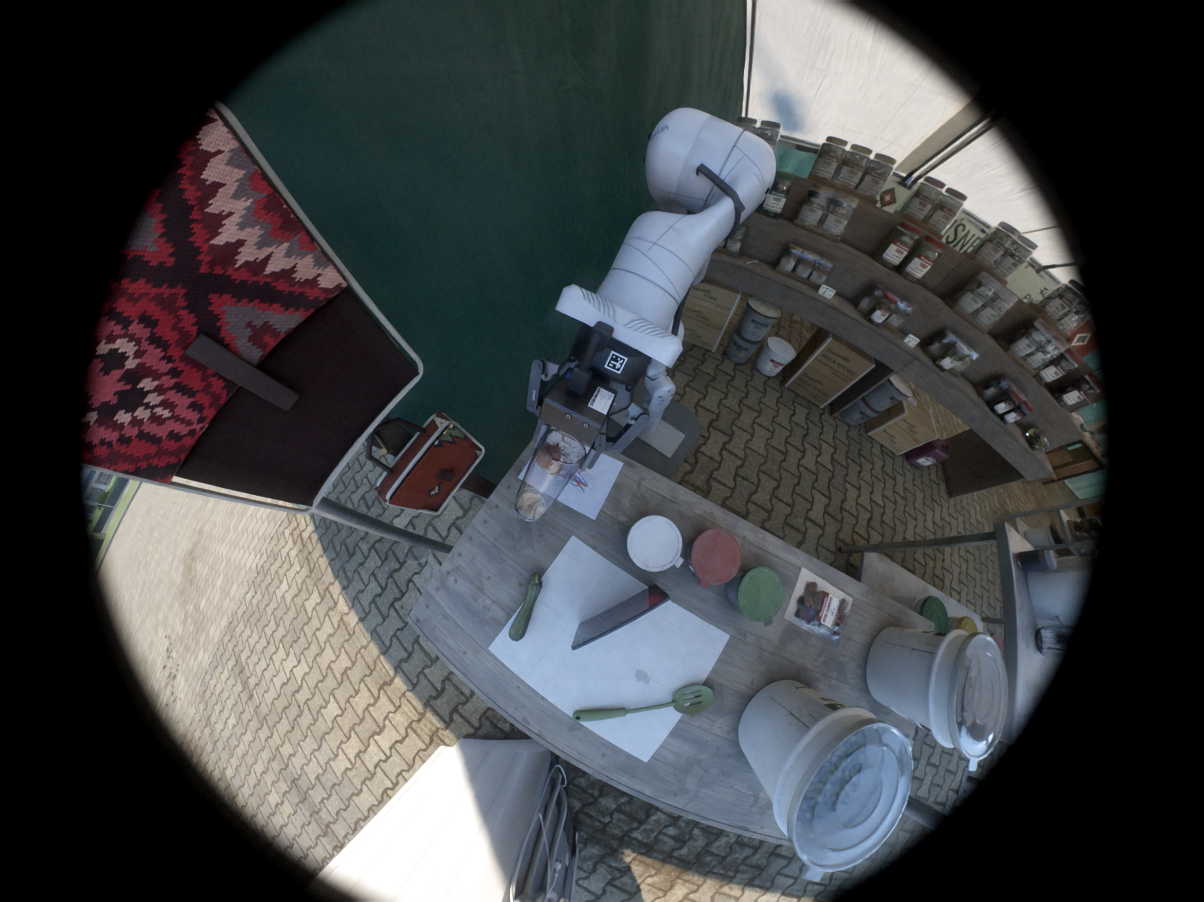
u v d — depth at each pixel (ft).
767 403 4.564
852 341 2.854
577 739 0.997
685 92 1.565
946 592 2.061
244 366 0.273
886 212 1.604
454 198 0.999
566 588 1.521
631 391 0.675
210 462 0.256
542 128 1.030
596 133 1.331
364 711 2.019
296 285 0.314
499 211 1.258
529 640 1.349
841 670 0.978
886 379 2.825
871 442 3.930
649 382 2.377
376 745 1.738
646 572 1.547
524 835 0.756
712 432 4.296
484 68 0.490
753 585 1.232
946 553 2.412
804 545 3.152
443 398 1.779
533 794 1.199
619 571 1.561
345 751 1.542
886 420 3.479
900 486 3.331
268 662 2.026
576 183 1.641
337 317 0.471
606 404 0.467
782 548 1.516
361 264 0.777
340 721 1.819
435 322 1.394
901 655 0.736
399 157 0.615
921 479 3.314
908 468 3.491
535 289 2.103
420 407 1.642
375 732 1.861
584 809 1.499
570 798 1.598
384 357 0.690
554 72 0.730
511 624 1.403
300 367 0.428
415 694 2.309
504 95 0.684
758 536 1.586
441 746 1.796
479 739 2.035
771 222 2.632
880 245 2.016
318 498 0.617
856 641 1.054
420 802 0.900
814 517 3.347
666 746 0.935
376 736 1.823
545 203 1.563
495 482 3.217
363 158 0.481
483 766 1.552
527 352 2.493
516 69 0.580
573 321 3.041
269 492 0.434
